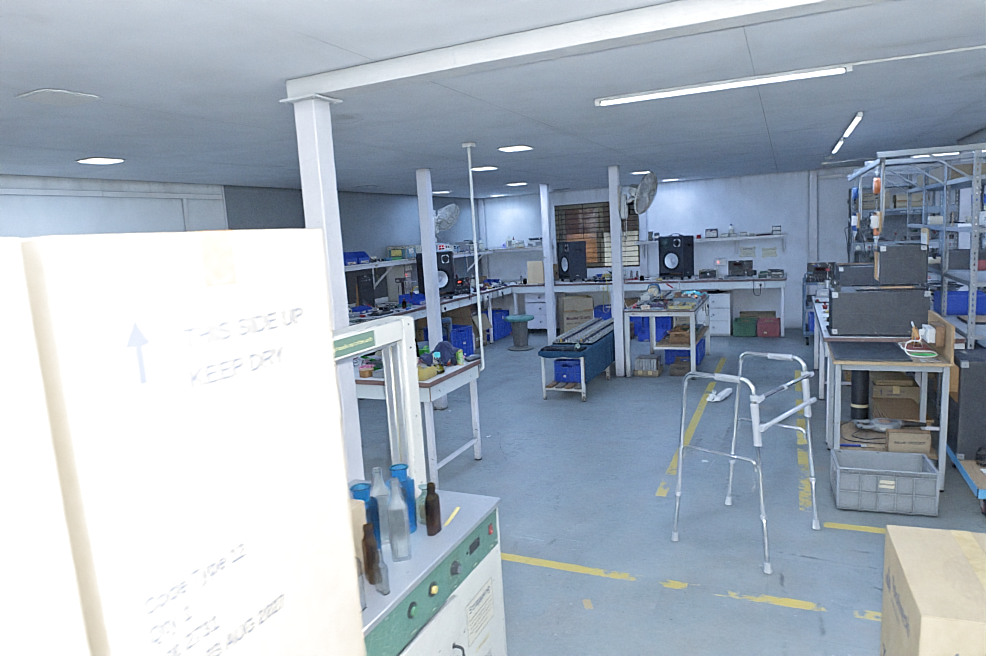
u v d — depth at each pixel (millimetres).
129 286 606
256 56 2142
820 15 2063
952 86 3386
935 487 3397
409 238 9277
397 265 8643
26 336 524
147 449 624
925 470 3606
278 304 788
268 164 4926
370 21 1878
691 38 2252
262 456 763
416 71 2240
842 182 8950
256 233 754
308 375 839
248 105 2865
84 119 2898
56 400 564
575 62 2492
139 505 616
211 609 694
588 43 1988
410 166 5702
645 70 2687
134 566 610
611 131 4356
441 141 4336
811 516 3532
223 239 708
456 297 8861
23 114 2708
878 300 4375
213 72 2296
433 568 1790
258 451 757
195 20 1766
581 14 1933
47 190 4689
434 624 1794
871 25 2201
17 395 518
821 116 4207
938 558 1605
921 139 5910
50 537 541
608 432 5233
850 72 2929
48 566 540
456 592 1941
